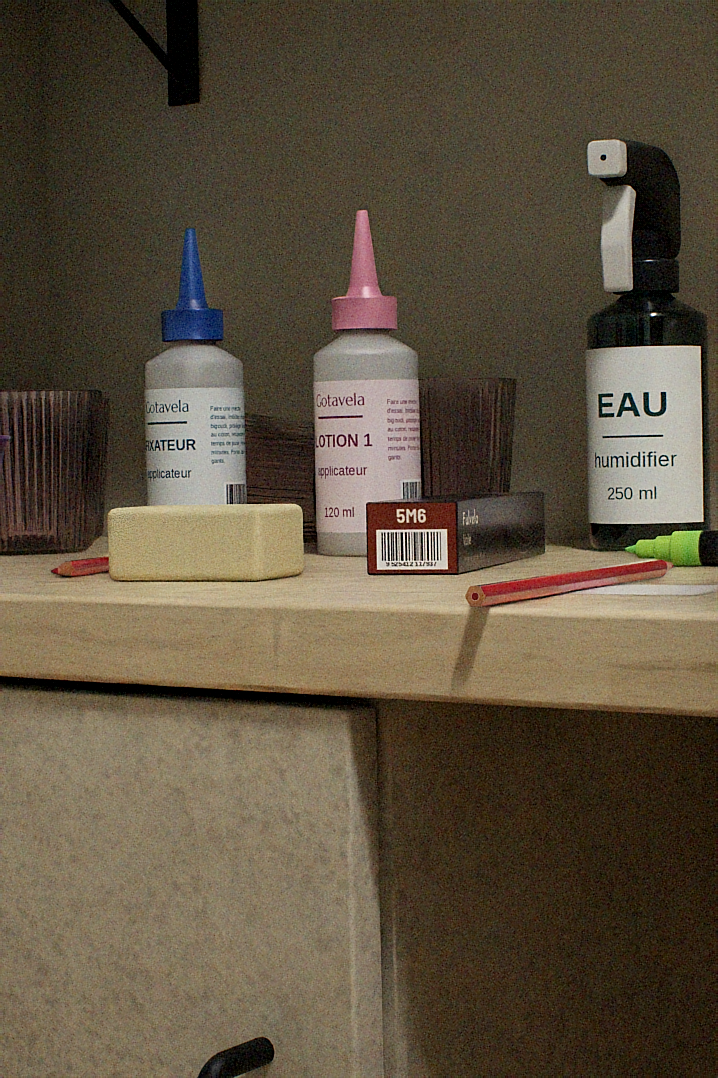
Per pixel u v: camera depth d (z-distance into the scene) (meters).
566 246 1.196
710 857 0.959
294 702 0.762
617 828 0.887
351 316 1.055
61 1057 0.819
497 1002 0.810
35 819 0.821
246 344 1.328
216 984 0.773
